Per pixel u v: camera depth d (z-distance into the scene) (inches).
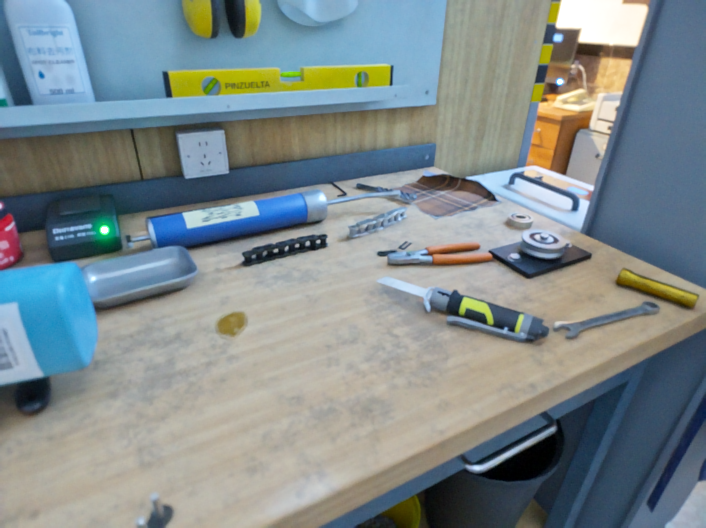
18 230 30.62
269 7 32.29
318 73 33.39
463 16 41.16
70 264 17.15
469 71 44.22
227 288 25.25
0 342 15.15
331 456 15.85
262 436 16.53
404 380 19.23
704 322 25.01
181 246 27.47
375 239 31.18
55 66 25.78
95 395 18.08
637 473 35.72
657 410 33.07
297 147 39.06
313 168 39.96
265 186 38.51
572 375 19.77
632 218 31.59
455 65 43.12
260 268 27.30
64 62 25.95
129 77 30.10
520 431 23.89
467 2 40.72
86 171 32.10
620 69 106.62
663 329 22.86
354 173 42.27
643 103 29.28
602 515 39.79
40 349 15.69
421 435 16.74
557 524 38.03
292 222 31.81
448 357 20.59
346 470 15.38
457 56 42.77
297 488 14.76
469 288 25.86
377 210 35.79
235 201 36.75
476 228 33.20
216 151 34.22
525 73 47.82
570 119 98.15
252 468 15.36
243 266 27.46
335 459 15.75
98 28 28.15
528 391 18.84
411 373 19.62
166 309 23.35
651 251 30.92
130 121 31.29
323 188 39.96
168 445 16.09
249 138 36.68
